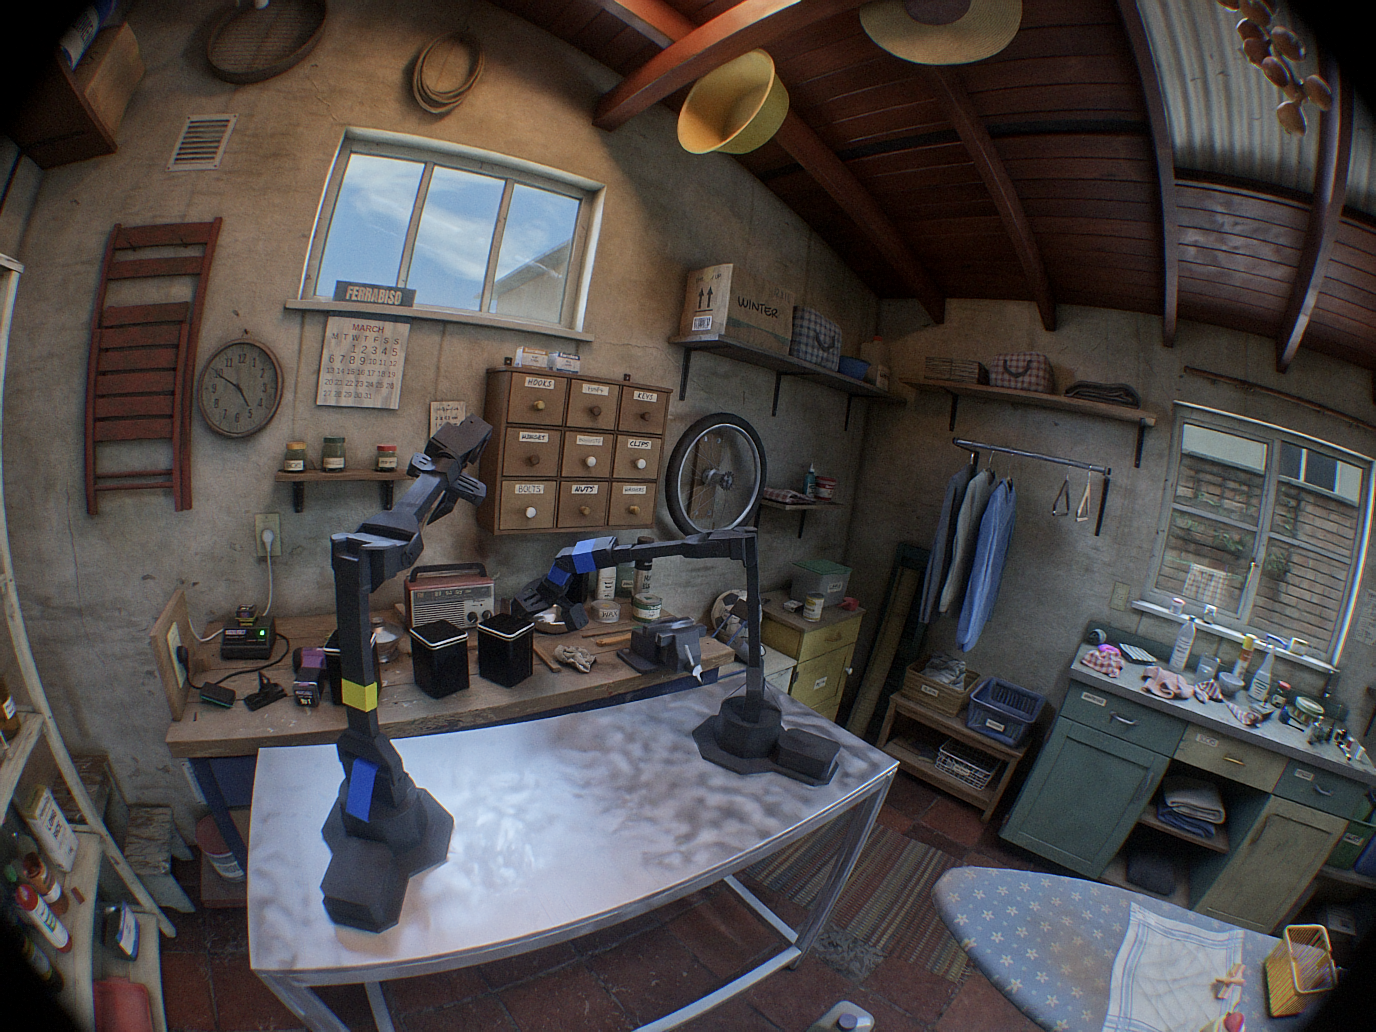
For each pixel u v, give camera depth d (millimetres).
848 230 1993
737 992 908
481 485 876
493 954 439
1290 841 498
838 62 1022
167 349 708
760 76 973
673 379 1806
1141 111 608
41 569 492
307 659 861
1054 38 571
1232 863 690
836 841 1692
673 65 981
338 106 805
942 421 2331
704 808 768
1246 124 364
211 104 527
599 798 759
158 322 669
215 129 578
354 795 504
